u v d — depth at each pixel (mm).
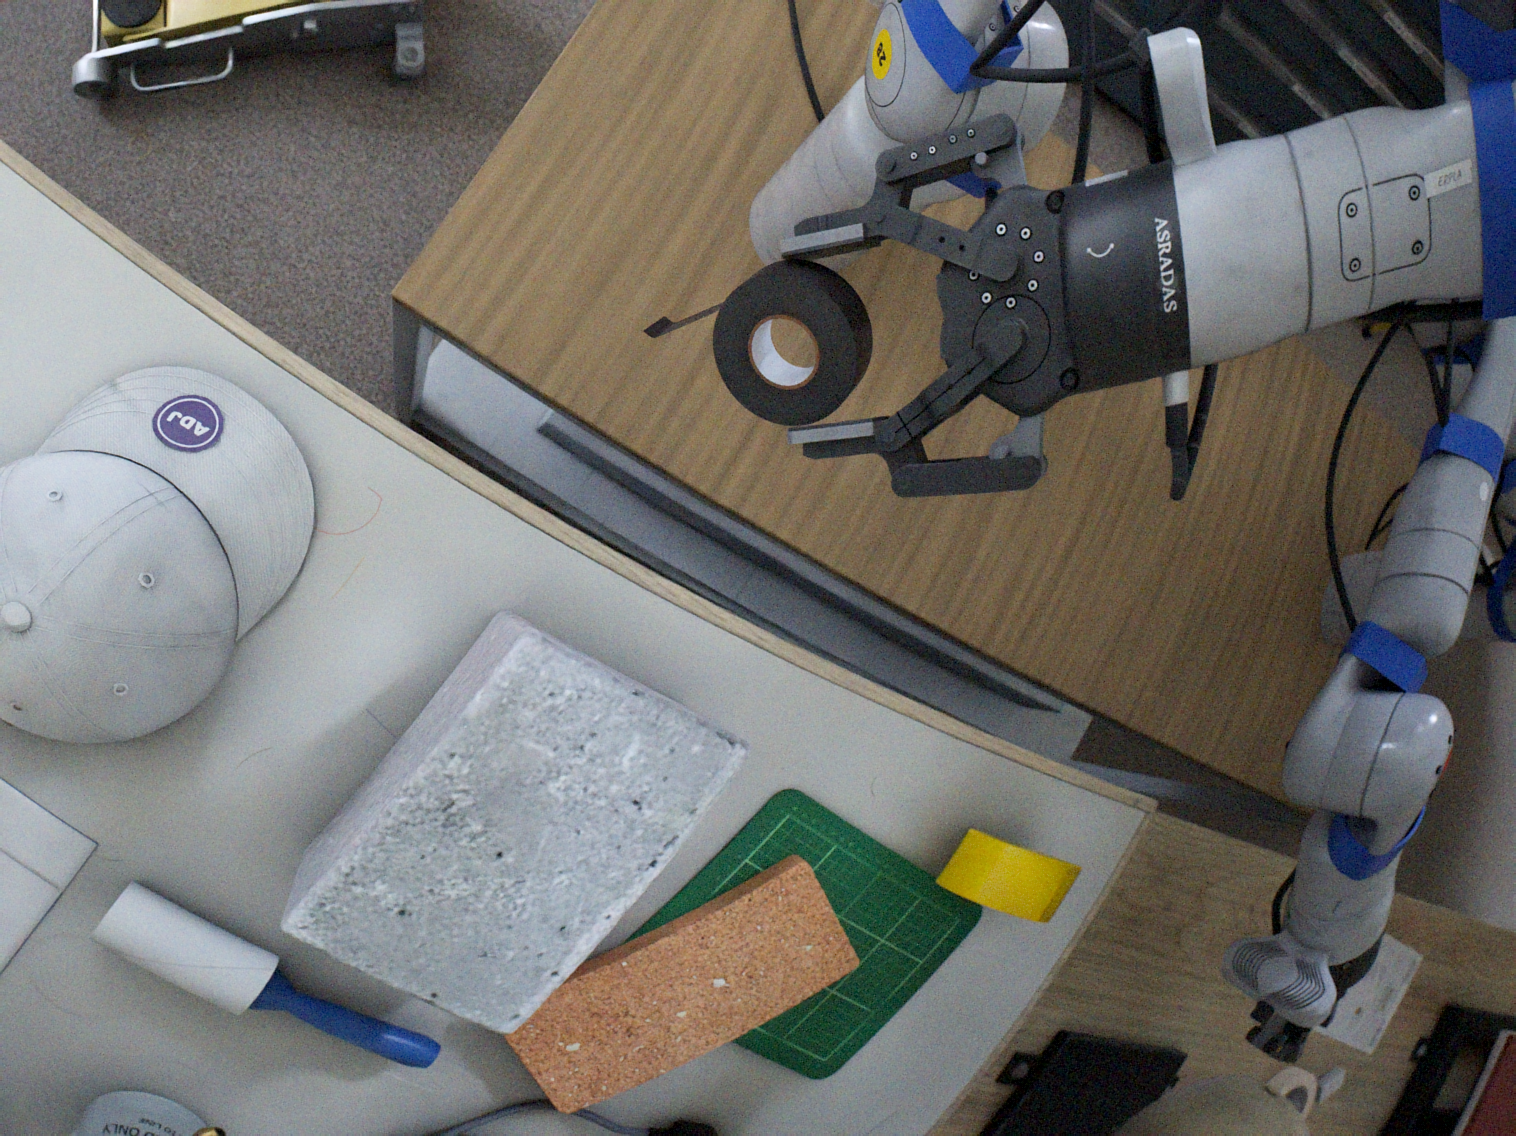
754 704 519
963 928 418
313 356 1503
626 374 712
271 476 575
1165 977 410
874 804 478
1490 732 870
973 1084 346
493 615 552
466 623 551
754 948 421
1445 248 170
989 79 444
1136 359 257
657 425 696
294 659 541
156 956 408
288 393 610
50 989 426
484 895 366
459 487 586
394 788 409
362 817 417
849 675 522
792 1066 382
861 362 356
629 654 539
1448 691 970
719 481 677
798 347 715
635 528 1252
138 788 501
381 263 1560
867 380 702
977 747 487
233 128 1650
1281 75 1169
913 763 488
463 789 392
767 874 454
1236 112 1305
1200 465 643
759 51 814
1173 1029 375
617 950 439
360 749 517
